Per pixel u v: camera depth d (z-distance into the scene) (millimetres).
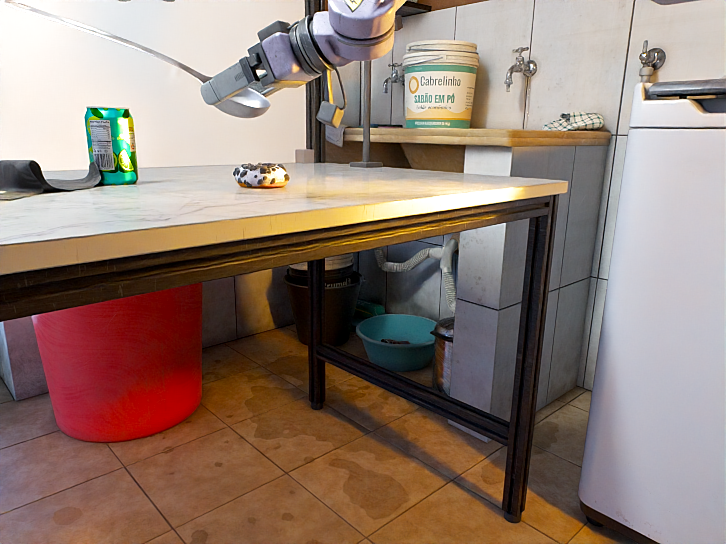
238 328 2211
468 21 1934
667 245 966
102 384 1410
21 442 1474
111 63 1102
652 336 1011
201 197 679
